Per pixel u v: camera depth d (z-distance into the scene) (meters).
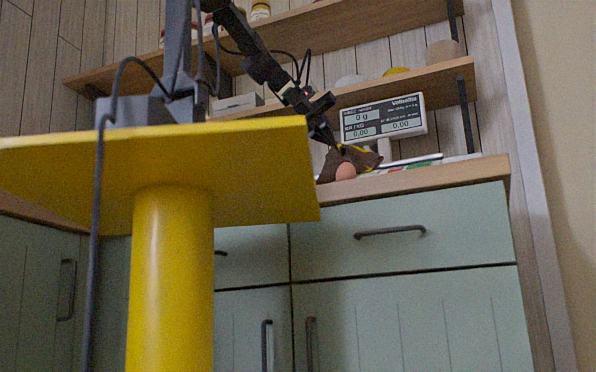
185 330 0.652
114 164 0.617
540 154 1.588
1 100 1.681
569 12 1.656
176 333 0.646
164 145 0.567
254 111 1.554
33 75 1.821
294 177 0.691
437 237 0.881
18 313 0.933
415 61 1.653
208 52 1.754
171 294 0.657
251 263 1.007
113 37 2.220
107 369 1.103
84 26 2.107
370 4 1.548
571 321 1.451
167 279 0.661
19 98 1.750
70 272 1.061
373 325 0.887
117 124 0.578
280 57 1.801
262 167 0.647
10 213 0.939
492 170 0.859
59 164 0.609
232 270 1.020
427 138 1.577
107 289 1.154
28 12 1.839
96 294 1.162
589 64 1.595
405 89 1.446
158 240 0.675
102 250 1.186
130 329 0.666
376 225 0.927
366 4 1.548
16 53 1.764
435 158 1.126
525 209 1.422
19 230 0.959
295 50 1.764
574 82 1.600
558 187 1.546
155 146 0.568
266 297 0.977
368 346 0.882
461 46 1.606
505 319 0.812
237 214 0.868
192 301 0.666
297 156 0.615
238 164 0.633
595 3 1.632
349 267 0.928
